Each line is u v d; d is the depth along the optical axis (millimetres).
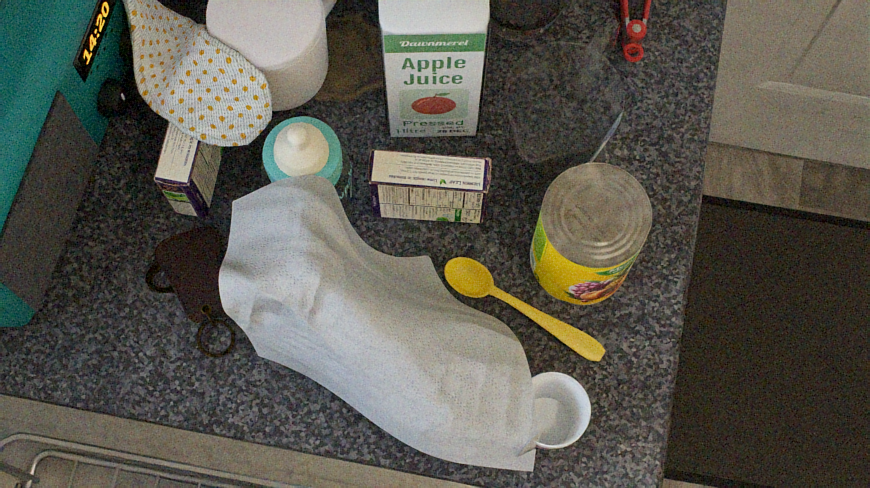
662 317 947
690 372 1856
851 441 1828
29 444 918
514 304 937
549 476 914
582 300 937
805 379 1853
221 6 908
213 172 961
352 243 879
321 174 852
